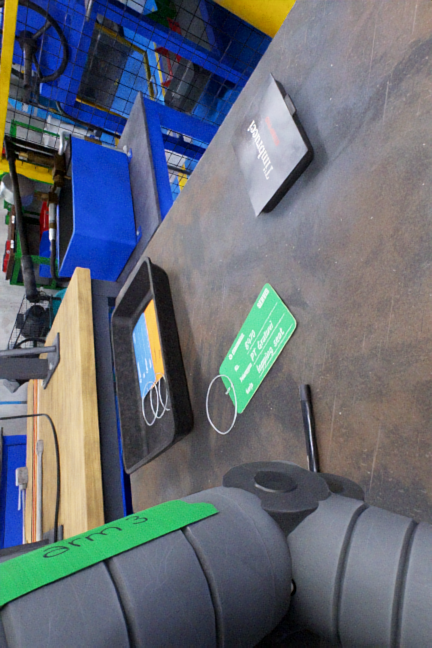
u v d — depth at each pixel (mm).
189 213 534
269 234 384
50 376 967
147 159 1259
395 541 80
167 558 71
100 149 1365
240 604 74
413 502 244
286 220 365
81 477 675
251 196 389
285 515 88
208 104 2214
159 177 1254
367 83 297
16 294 3426
